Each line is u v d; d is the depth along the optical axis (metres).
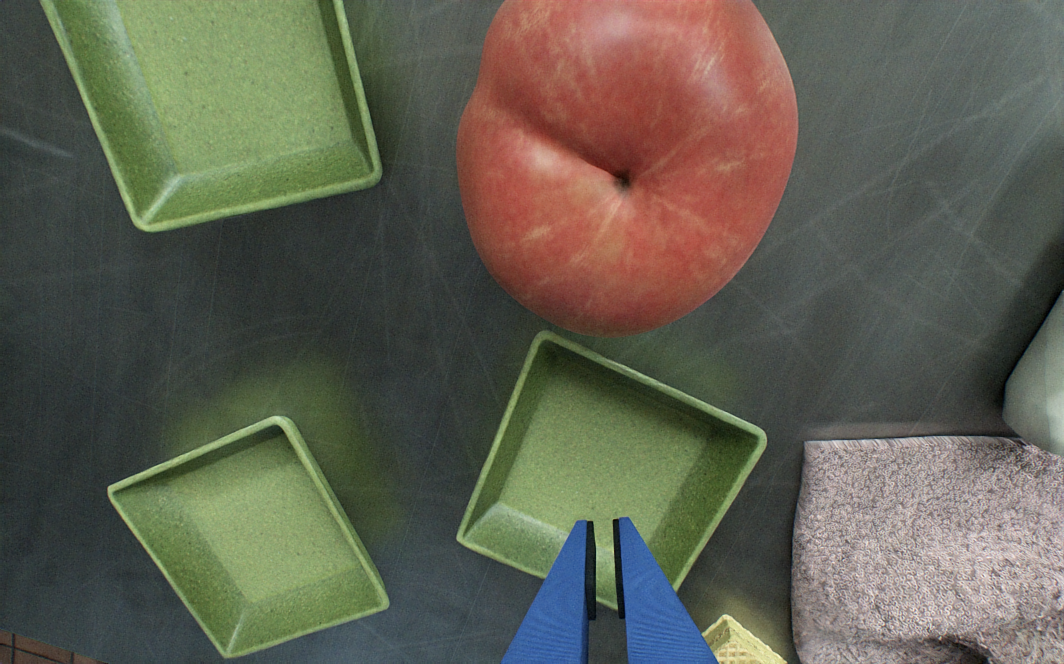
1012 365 0.205
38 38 0.192
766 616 0.254
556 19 0.117
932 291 0.198
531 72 0.119
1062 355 0.184
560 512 0.236
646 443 0.221
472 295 0.212
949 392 0.210
